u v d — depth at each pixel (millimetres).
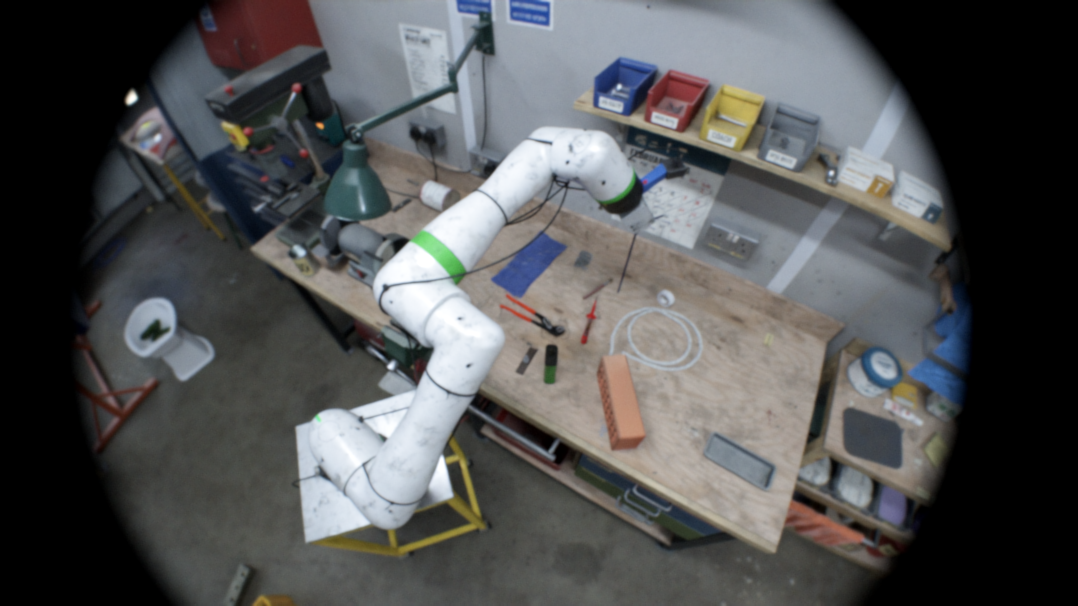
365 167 879
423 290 682
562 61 1059
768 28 737
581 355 1237
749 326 1280
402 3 1164
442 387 665
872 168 729
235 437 2019
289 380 2210
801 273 1133
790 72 778
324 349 2322
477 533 1753
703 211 1171
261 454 1967
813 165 809
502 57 1146
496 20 1061
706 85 863
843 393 1132
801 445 1051
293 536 1743
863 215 905
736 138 808
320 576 1647
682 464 1041
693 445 1069
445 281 713
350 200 880
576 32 975
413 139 1582
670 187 1174
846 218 938
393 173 1798
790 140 858
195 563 1647
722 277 1294
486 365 670
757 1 708
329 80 1641
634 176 797
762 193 1028
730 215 1134
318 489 994
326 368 2249
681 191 1163
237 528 1755
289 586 1618
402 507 751
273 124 1169
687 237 1274
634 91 859
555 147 767
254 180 1768
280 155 1776
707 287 1362
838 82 732
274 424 2061
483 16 1066
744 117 897
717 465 1035
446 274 734
